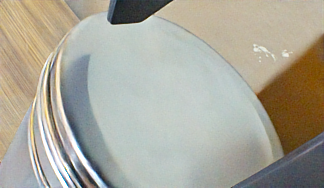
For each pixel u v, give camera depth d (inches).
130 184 3.36
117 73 4.35
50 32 12.40
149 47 5.14
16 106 9.65
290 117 10.54
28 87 10.33
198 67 5.63
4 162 5.36
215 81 5.68
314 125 10.19
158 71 4.92
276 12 9.86
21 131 4.69
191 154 4.25
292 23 9.70
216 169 4.34
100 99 3.88
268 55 10.37
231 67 6.25
